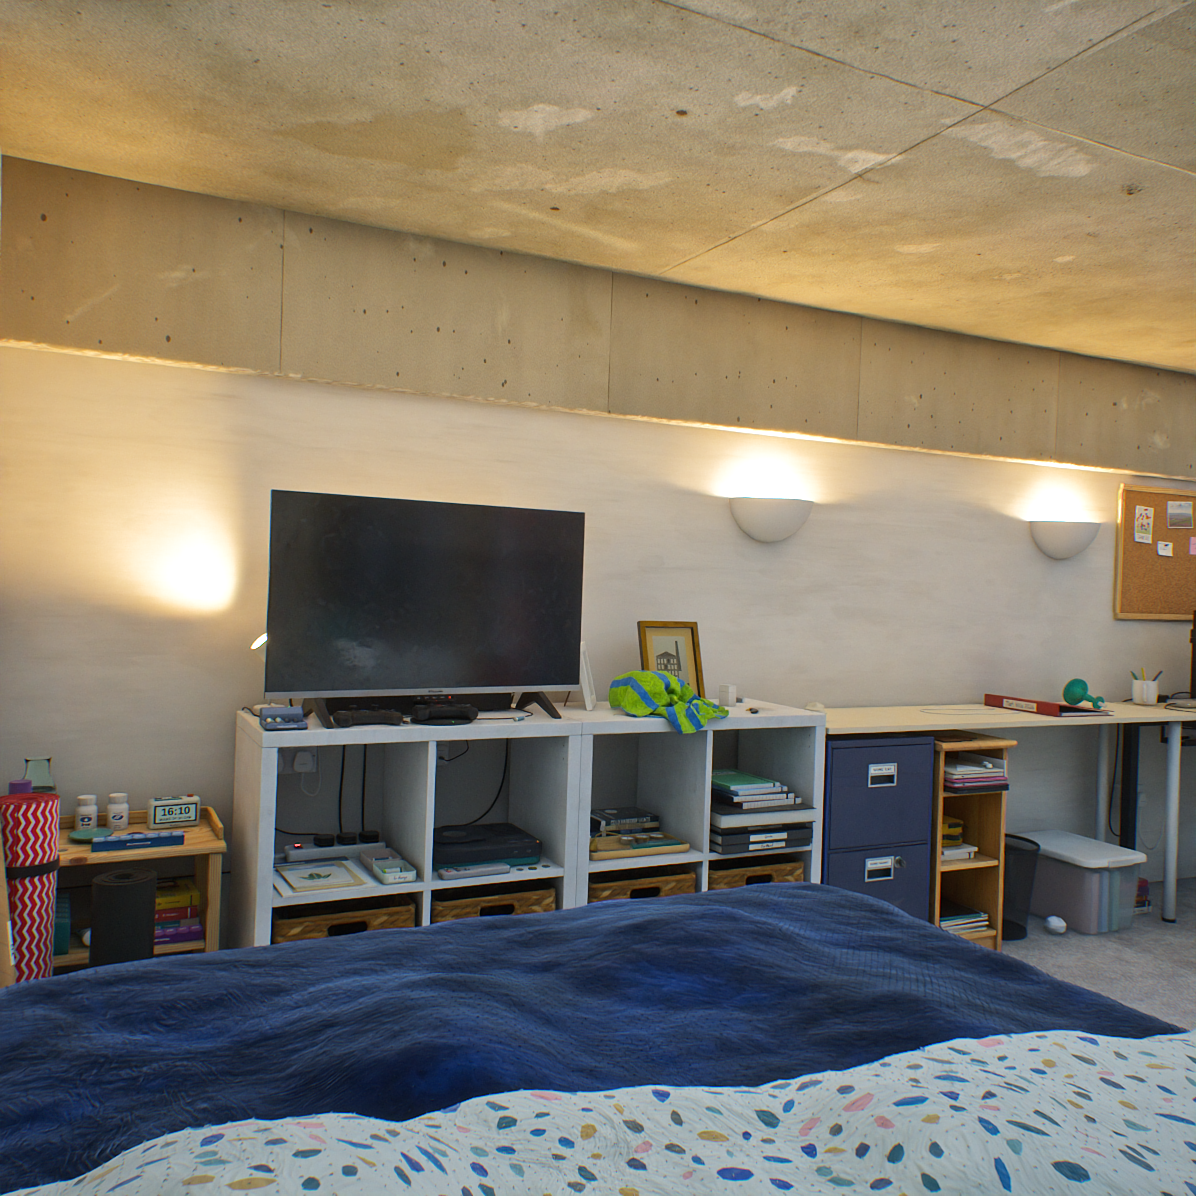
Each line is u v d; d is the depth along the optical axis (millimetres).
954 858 3315
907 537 3662
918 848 3181
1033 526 3912
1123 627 4166
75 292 2451
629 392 3103
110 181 2478
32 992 1275
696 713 2779
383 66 1890
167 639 2602
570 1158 868
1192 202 2414
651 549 3207
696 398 3206
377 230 2758
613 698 2932
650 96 1964
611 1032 1205
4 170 2384
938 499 3721
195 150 2304
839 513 3526
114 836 2338
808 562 3474
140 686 2578
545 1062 1073
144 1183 680
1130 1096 996
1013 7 1639
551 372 2989
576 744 2651
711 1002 1307
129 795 2574
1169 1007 2976
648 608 3207
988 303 3281
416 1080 1009
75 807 2522
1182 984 3157
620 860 2741
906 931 1604
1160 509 4229
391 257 2776
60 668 2500
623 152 2221
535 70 1881
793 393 3368
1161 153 2156
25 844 2089
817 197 2439
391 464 2840
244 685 2685
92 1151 937
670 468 3229
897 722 3196
